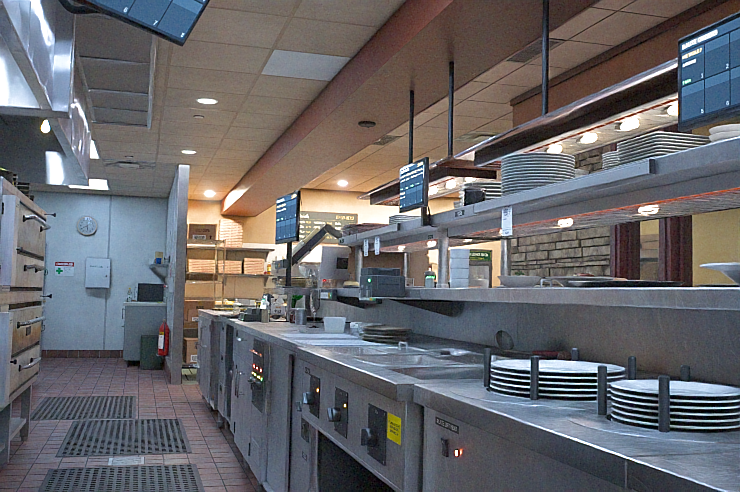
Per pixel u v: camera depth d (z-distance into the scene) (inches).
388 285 131.50
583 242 236.31
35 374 227.74
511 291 95.72
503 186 116.90
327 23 175.21
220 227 507.25
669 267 196.93
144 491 171.04
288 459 137.59
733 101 64.34
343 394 90.46
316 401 103.73
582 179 91.22
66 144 194.22
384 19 171.78
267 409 153.91
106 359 488.74
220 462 203.06
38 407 286.56
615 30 210.12
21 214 182.75
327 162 305.91
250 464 170.04
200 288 517.92
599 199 96.92
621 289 73.90
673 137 96.45
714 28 66.92
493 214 119.10
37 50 134.71
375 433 77.42
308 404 105.15
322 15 170.20
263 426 156.82
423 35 154.04
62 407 287.90
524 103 277.72
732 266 64.38
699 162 73.03
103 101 246.34
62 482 177.34
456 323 142.47
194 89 235.45
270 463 152.13
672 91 87.39
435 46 160.66
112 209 505.57
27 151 269.11
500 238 147.19
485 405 56.55
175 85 231.36
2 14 102.29
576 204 102.01
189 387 357.85
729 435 45.40
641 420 49.97
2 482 176.87
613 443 42.73
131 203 509.03
